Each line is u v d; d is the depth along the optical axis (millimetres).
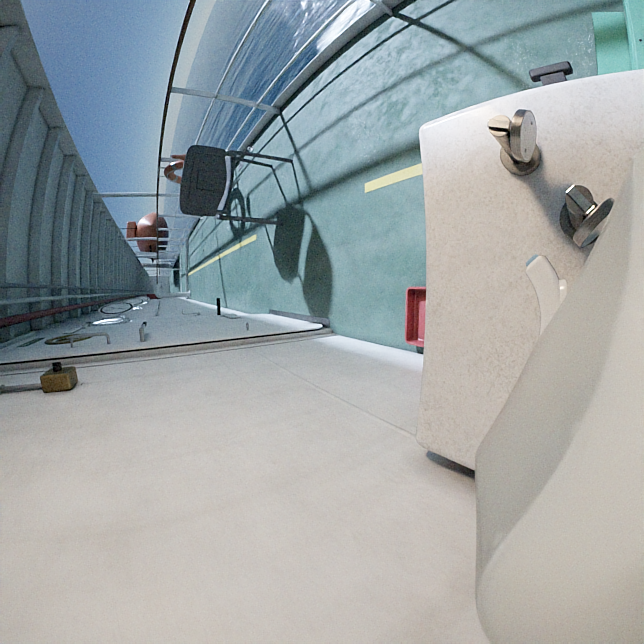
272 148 2070
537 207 209
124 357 886
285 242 1940
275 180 2035
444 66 738
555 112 161
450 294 311
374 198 1184
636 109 90
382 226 1166
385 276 1184
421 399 360
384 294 1199
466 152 261
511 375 252
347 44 1154
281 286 2041
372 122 1120
